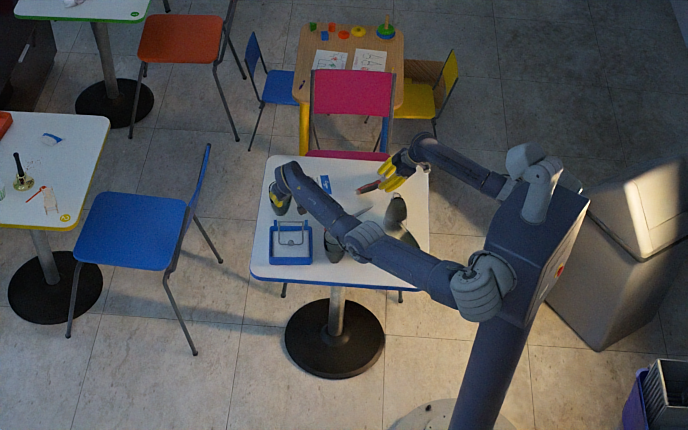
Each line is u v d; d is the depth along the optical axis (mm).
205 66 4787
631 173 3215
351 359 3569
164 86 4673
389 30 4138
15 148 3268
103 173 4249
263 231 3029
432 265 2285
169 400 3461
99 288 3781
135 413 3420
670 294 3854
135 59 4817
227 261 3915
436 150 2922
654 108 4664
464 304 2168
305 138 4101
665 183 3135
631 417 3235
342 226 2545
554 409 3472
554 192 2297
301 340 3623
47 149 3268
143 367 3555
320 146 4400
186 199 4149
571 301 3635
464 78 4774
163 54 4121
